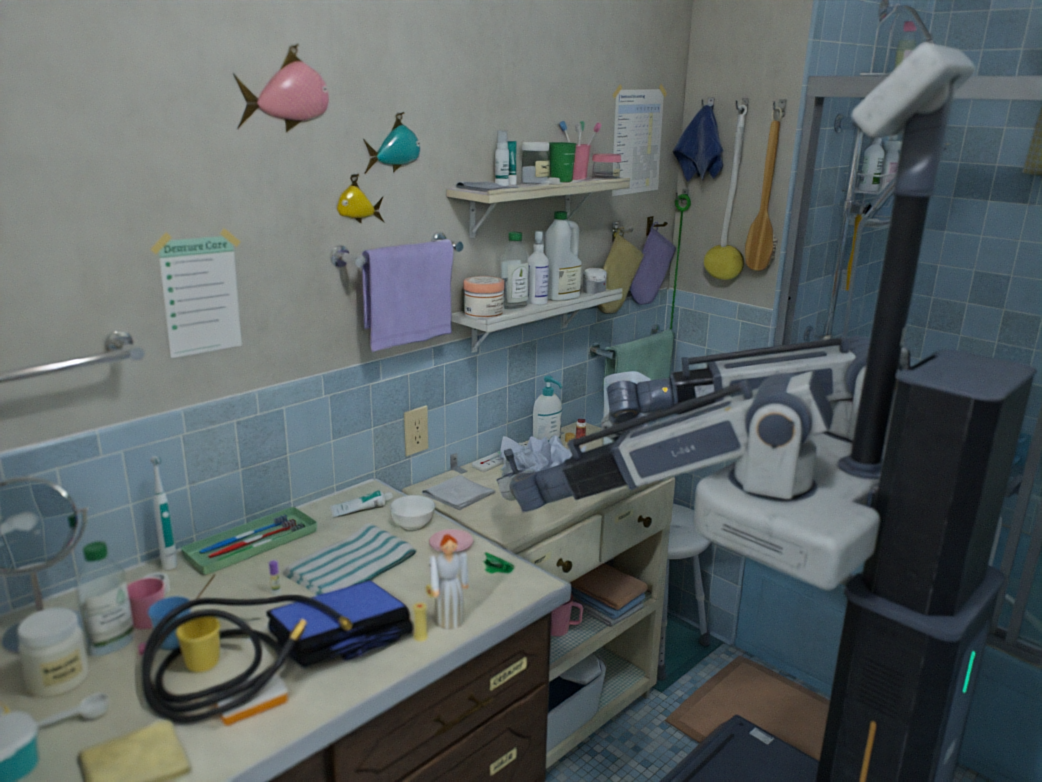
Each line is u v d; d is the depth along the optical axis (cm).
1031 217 257.3
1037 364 265.4
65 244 138.6
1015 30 249.3
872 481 147.4
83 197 138.7
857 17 230.1
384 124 176.0
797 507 137.6
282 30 155.3
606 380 224.2
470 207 198.4
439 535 172.3
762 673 265.6
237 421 168.8
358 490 193.1
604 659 257.1
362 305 183.8
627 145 233.8
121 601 135.9
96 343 146.0
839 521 133.4
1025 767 221.1
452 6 180.6
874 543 138.5
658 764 230.4
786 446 134.8
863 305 284.8
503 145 195.9
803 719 247.1
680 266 260.8
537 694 162.4
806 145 224.9
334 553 163.5
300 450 181.5
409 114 179.8
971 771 231.0
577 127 207.6
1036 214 256.2
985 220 266.3
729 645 280.1
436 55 180.9
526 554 187.0
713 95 239.5
